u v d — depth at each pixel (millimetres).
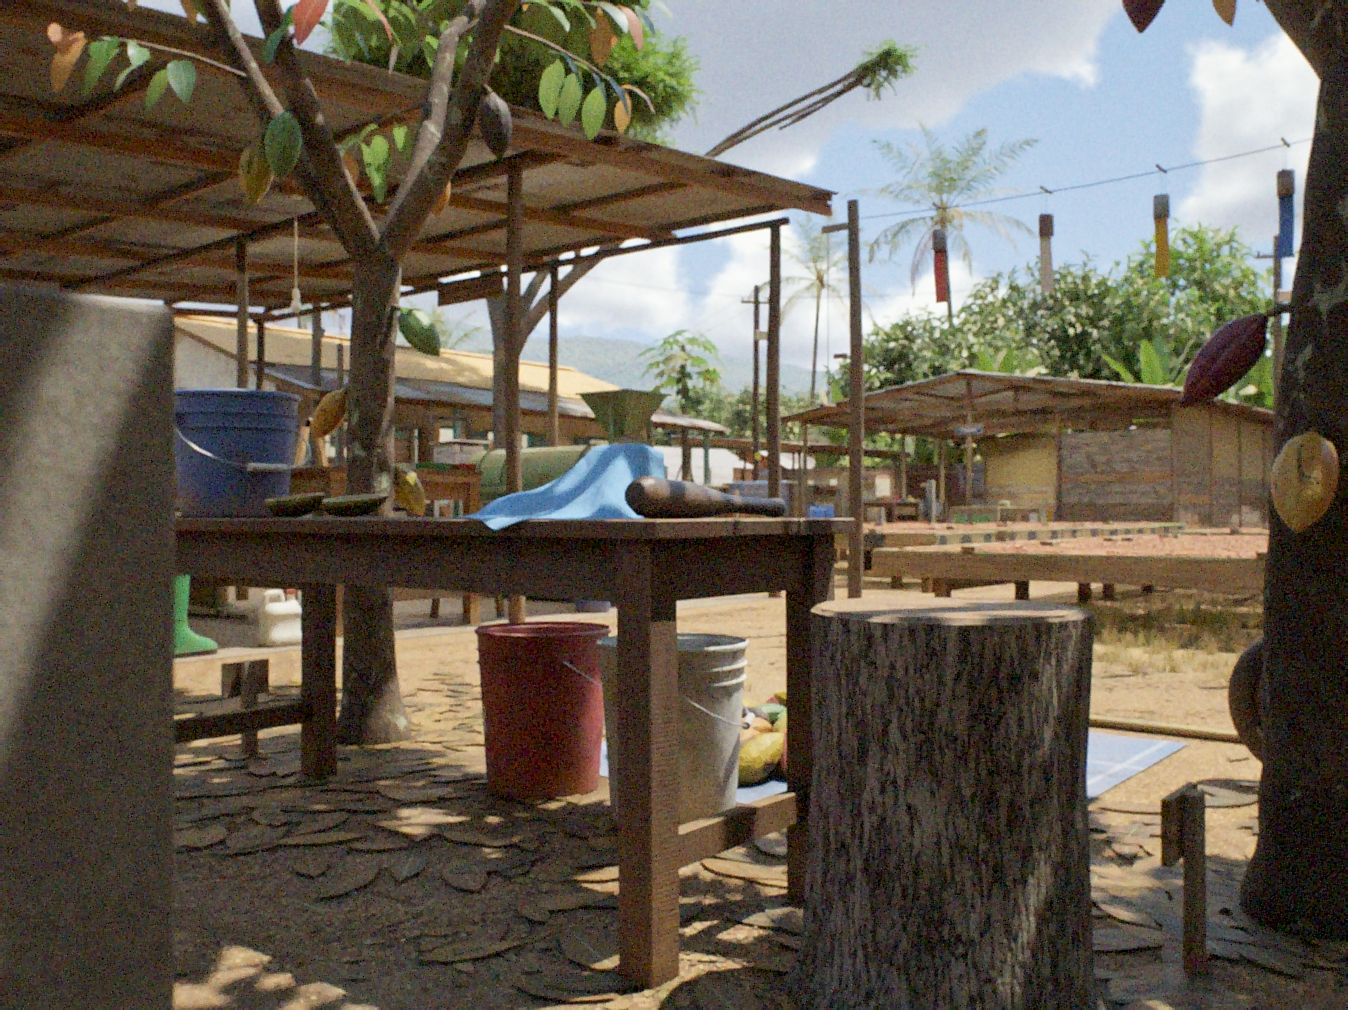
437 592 6256
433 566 1822
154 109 5706
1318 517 1576
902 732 1343
